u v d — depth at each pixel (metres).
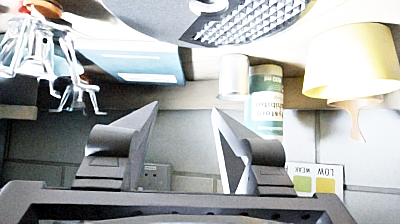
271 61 0.390
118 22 0.272
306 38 0.298
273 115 0.391
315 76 0.273
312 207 0.099
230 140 0.142
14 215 0.075
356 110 0.406
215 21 0.236
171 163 0.555
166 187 0.512
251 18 0.230
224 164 0.151
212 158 0.530
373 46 0.243
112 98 0.592
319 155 0.474
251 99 0.407
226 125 0.150
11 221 0.073
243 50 0.345
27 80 0.497
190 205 0.090
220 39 0.279
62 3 0.236
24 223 0.077
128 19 0.236
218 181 0.521
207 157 0.533
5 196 0.080
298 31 0.280
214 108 0.178
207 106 0.523
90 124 0.628
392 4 0.219
